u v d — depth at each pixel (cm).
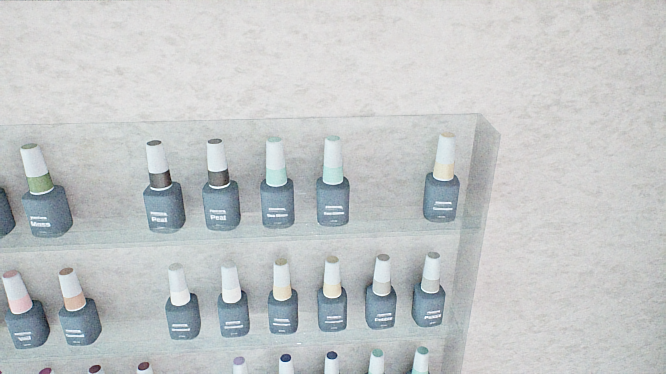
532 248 53.9
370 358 56.2
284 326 51.1
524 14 42.5
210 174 43.6
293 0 40.6
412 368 57.5
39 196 43.0
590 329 60.1
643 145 49.2
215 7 40.4
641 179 50.9
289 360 54.8
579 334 60.3
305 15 41.2
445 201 45.7
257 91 43.8
